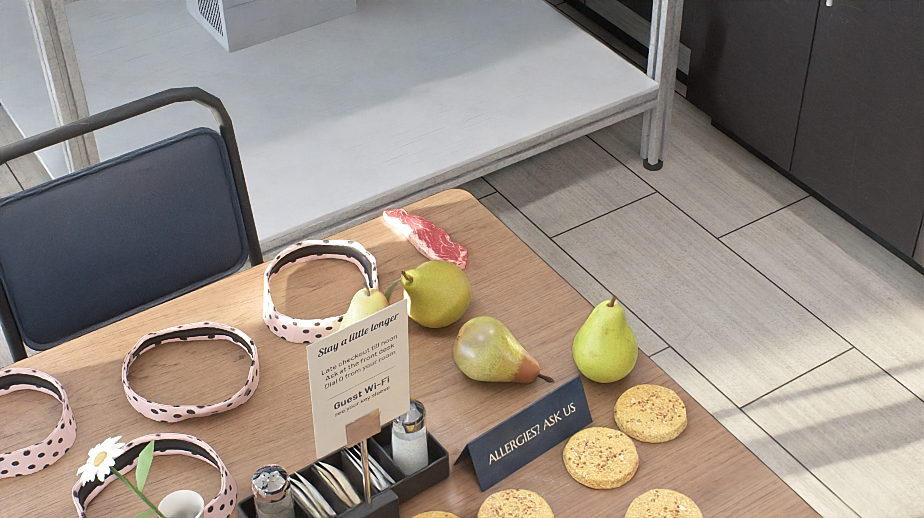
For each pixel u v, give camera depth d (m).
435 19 3.064
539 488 1.343
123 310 1.776
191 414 1.407
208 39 3.012
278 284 1.587
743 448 1.380
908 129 2.478
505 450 1.348
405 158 2.653
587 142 3.091
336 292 1.574
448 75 2.882
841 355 2.546
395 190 2.587
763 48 2.740
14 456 1.355
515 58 2.931
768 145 2.840
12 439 1.405
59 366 1.487
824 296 2.674
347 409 1.184
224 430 1.410
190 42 3.003
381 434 1.369
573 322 1.529
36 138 1.618
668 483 1.346
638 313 2.644
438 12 3.088
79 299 1.729
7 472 1.361
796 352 2.554
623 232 2.838
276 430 1.409
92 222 1.696
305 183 2.595
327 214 2.523
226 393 1.451
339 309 1.552
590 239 2.822
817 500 2.280
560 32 3.012
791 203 2.905
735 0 2.760
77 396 1.451
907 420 2.416
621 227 2.851
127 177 1.701
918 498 2.280
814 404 2.450
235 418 1.423
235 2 2.900
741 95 2.856
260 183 2.597
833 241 2.805
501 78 2.870
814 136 2.706
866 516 2.252
